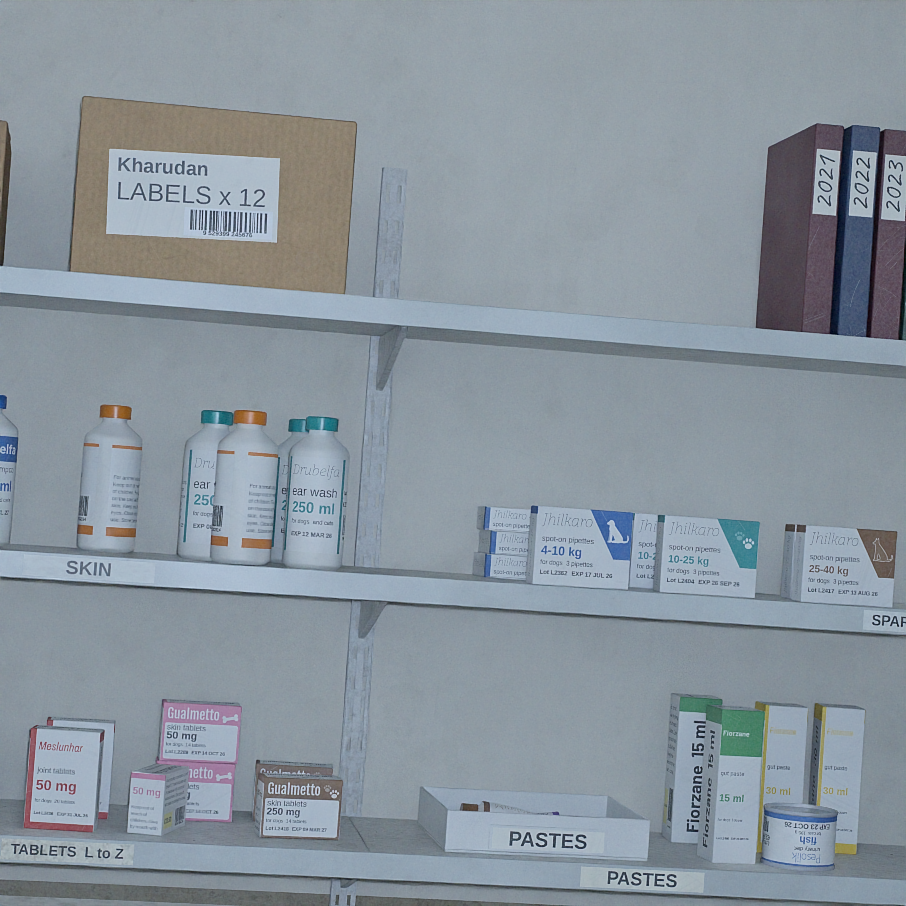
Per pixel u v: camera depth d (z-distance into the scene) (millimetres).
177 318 2299
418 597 2108
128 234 2109
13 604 2307
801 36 2427
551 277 2387
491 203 2379
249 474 2123
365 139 2362
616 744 2389
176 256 2116
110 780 2200
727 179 2414
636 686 2393
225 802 2233
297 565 2145
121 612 2322
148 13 2334
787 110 2424
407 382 2365
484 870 2113
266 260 2127
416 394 2366
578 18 2395
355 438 2357
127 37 2331
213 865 2079
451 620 2368
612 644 2390
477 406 2374
